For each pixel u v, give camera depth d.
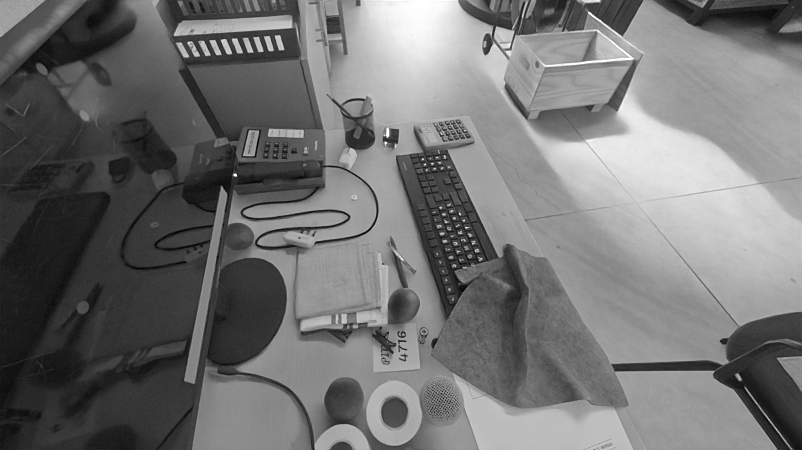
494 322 0.526
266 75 0.762
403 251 0.623
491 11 2.980
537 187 1.737
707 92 2.330
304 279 0.571
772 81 2.435
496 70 2.476
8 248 0.193
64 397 0.213
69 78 0.254
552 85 1.918
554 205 1.662
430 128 0.826
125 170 0.301
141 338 0.289
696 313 1.321
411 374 0.491
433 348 0.511
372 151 0.796
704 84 2.396
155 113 0.362
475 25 2.960
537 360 0.498
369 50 2.642
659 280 1.410
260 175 0.672
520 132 2.021
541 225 1.583
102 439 0.236
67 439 0.210
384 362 0.500
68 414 0.213
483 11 2.988
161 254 0.335
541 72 1.845
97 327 0.246
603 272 1.430
